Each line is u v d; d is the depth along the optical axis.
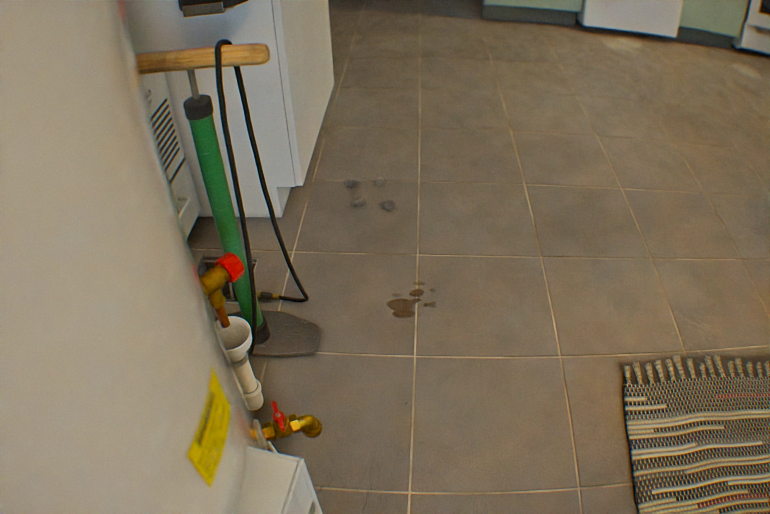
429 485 0.873
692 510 0.764
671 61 2.268
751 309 1.113
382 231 1.382
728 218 1.377
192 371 0.441
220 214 0.890
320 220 1.423
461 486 0.868
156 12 1.066
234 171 0.805
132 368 0.342
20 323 0.239
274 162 1.322
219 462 0.495
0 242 0.219
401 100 1.917
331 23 2.600
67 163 0.261
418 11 2.711
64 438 0.281
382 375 1.056
